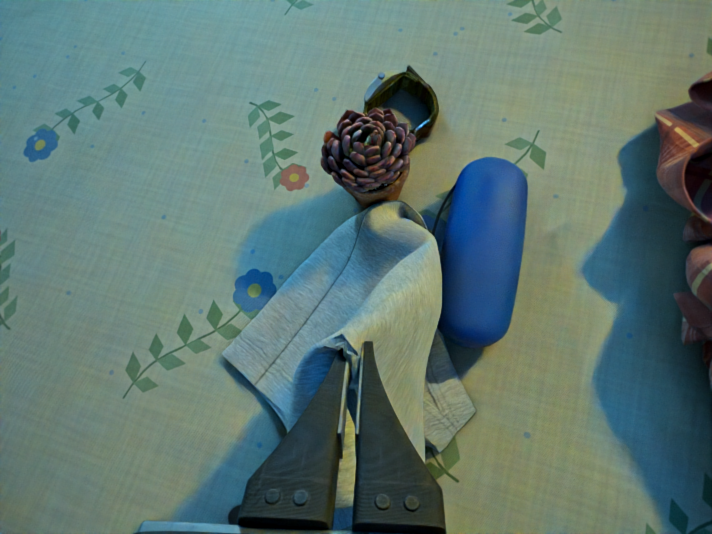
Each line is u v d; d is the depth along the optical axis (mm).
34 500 387
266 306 406
